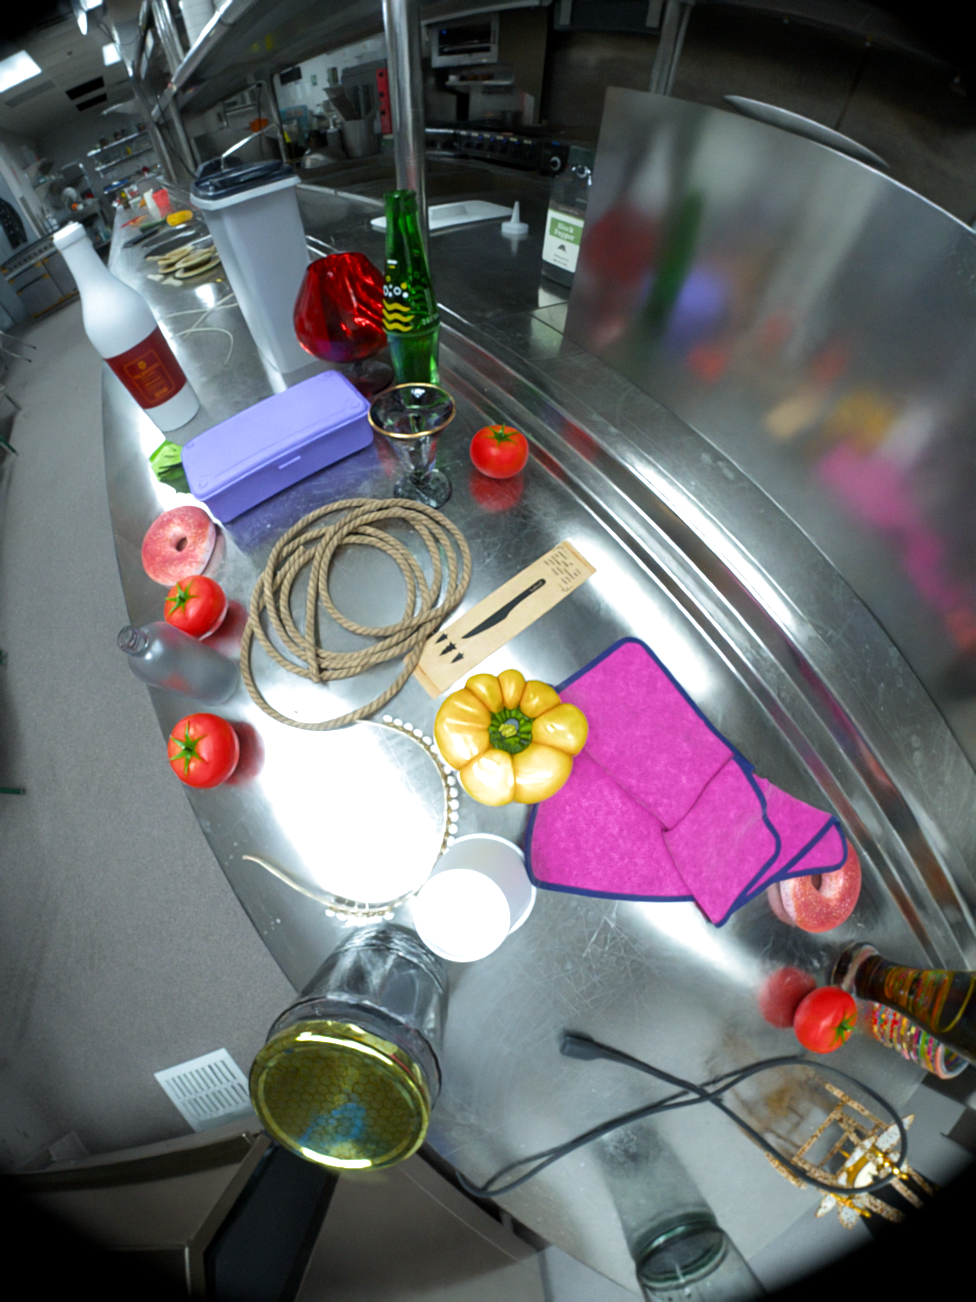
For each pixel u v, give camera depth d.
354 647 0.325
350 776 0.285
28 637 1.201
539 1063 0.198
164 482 0.401
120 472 0.412
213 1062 0.680
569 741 0.233
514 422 0.409
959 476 0.172
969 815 0.209
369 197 0.743
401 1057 0.116
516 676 0.252
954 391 0.147
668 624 0.338
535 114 1.878
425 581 0.343
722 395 0.322
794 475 0.304
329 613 0.337
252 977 0.820
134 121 3.095
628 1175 0.144
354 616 0.336
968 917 0.170
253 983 0.813
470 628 0.331
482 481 0.396
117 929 0.822
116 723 1.093
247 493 0.360
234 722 0.297
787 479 0.313
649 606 0.345
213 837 0.260
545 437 0.400
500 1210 0.488
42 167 2.197
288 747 0.292
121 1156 0.304
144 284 0.717
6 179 1.515
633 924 0.242
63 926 0.789
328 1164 0.083
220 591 0.311
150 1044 0.672
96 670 1.163
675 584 0.338
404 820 0.274
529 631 0.334
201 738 0.248
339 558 0.359
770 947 0.226
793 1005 0.201
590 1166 0.152
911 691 0.261
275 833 0.265
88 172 3.353
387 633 0.316
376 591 0.346
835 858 0.226
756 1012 0.203
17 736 1.035
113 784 1.012
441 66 1.652
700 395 0.343
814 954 0.218
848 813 0.258
